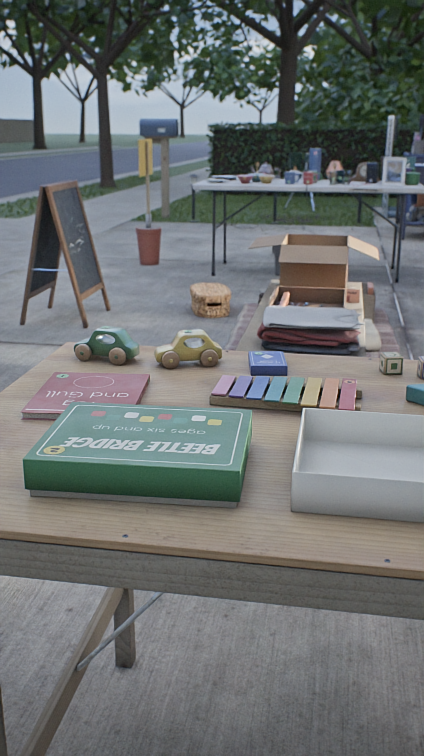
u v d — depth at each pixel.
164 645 1.782
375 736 1.518
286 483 0.947
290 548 0.800
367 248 3.497
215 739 1.509
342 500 0.861
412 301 5.330
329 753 1.476
